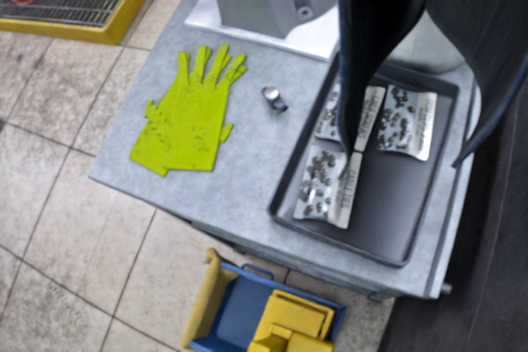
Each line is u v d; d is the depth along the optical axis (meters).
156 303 1.455
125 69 1.881
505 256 0.359
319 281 1.372
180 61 0.690
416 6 0.303
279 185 0.539
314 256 0.540
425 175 0.542
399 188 0.544
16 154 1.860
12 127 1.934
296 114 0.617
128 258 1.540
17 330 1.525
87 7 1.937
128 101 0.693
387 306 1.297
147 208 1.597
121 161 0.653
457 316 0.461
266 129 0.619
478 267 0.445
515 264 0.324
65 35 2.023
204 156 0.618
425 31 0.499
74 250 1.601
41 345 1.481
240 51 0.680
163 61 0.708
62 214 1.674
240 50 0.681
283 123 0.616
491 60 0.190
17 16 2.076
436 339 0.524
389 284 0.507
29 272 1.610
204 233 1.076
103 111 1.819
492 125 0.149
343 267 0.527
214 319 1.300
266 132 0.617
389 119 0.569
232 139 0.624
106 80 1.884
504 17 0.166
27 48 2.140
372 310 1.302
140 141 0.653
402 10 0.301
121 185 0.637
